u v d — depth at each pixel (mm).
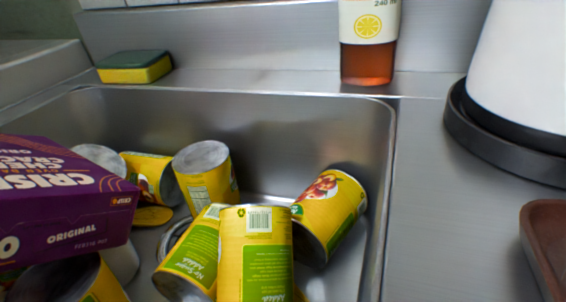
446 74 380
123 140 536
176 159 418
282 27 421
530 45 202
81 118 501
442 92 343
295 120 402
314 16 399
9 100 466
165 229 457
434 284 165
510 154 221
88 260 295
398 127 295
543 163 208
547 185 214
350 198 378
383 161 352
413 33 373
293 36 423
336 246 357
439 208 208
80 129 503
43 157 323
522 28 205
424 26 365
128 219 313
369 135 373
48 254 259
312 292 351
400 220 203
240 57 468
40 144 369
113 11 502
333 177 395
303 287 358
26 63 481
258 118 420
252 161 463
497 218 196
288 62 447
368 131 371
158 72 480
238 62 474
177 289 323
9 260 237
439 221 199
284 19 414
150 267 404
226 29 449
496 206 204
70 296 265
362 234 409
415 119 303
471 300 157
